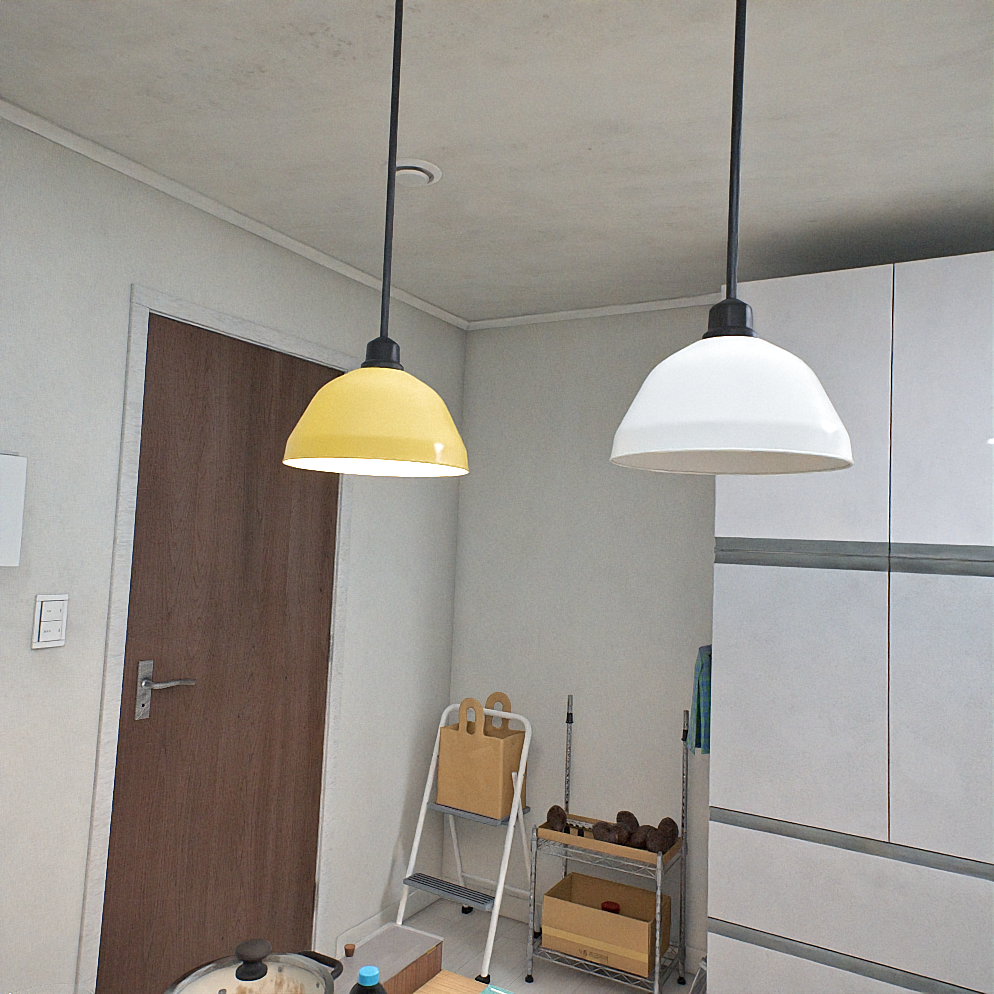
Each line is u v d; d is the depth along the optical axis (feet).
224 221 8.077
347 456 2.991
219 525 8.032
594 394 10.748
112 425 7.056
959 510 6.965
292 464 3.411
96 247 6.938
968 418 6.986
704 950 9.557
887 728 7.103
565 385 10.964
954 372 7.062
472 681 11.310
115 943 7.142
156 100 6.116
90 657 6.898
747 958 7.516
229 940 8.191
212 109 6.197
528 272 9.491
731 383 2.390
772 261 8.846
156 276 7.425
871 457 7.320
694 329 10.163
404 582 10.562
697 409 2.378
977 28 4.953
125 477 7.108
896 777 7.044
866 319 7.429
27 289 6.452
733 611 7.795
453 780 10.130
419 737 10.857
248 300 8.332
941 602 6.977
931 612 7.007
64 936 6.751
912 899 6.929
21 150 6.426
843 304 7.533
